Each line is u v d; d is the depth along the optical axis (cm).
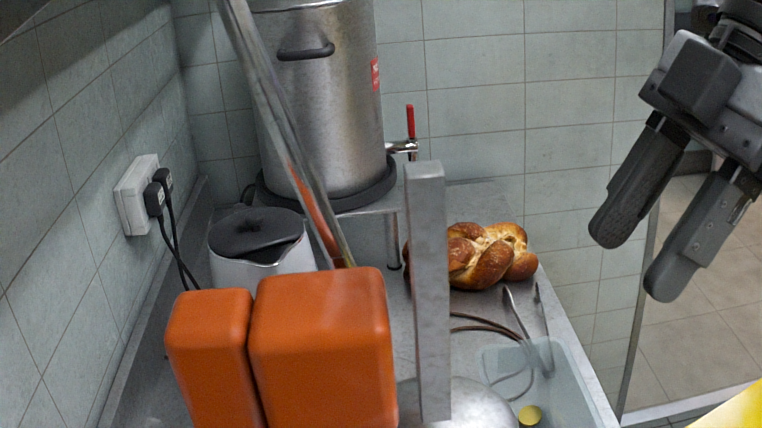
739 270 242.7
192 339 27.5
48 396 54.2
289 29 88.2
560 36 121.6
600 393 74.4
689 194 308.3
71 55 68.2
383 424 29.2
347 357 27.2
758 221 276.5
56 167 63.0
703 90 28.3
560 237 141.5
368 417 28.9
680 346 206.6
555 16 119.7
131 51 90.2
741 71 28.5
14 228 52.6
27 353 51.7
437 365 30.6
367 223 119.7
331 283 30.4
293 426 28.9
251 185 108.9
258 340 27.0
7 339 48.5
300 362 27.1
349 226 119.2
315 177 31.4
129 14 89.6
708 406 178.2
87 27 73.2
